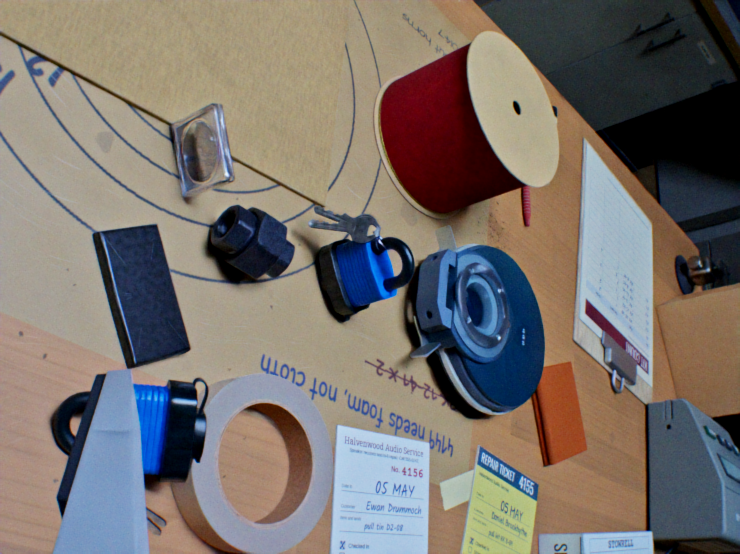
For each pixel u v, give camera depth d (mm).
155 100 473
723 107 3403
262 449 479
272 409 478
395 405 587
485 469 655
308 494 468
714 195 3306
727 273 2348
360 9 677
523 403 668
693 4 2091
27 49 413
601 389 871
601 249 950
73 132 427
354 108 635
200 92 503
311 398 522
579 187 954
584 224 927
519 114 672
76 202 419
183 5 508
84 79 438
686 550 942
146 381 427
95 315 412
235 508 452
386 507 550
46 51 418
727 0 2234
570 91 2525
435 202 664
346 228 526
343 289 540
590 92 2515
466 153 605
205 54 514
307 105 584
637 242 1056
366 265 525
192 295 466
